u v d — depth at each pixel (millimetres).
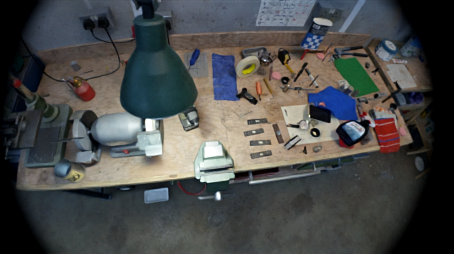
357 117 974
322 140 906
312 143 897
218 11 933
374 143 917
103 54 1038
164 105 348
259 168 835
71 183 747
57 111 835
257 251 1442
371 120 927
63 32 876
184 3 870
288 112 962
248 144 875
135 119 698
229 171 683
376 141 923
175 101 356
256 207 1590
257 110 957
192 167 814
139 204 1541
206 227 1501
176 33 1019
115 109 911
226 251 1432
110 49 1016
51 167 767
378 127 938
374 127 944
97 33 930
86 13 791
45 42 897
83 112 669
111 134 668
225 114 936
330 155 876
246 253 1432
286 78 1043
